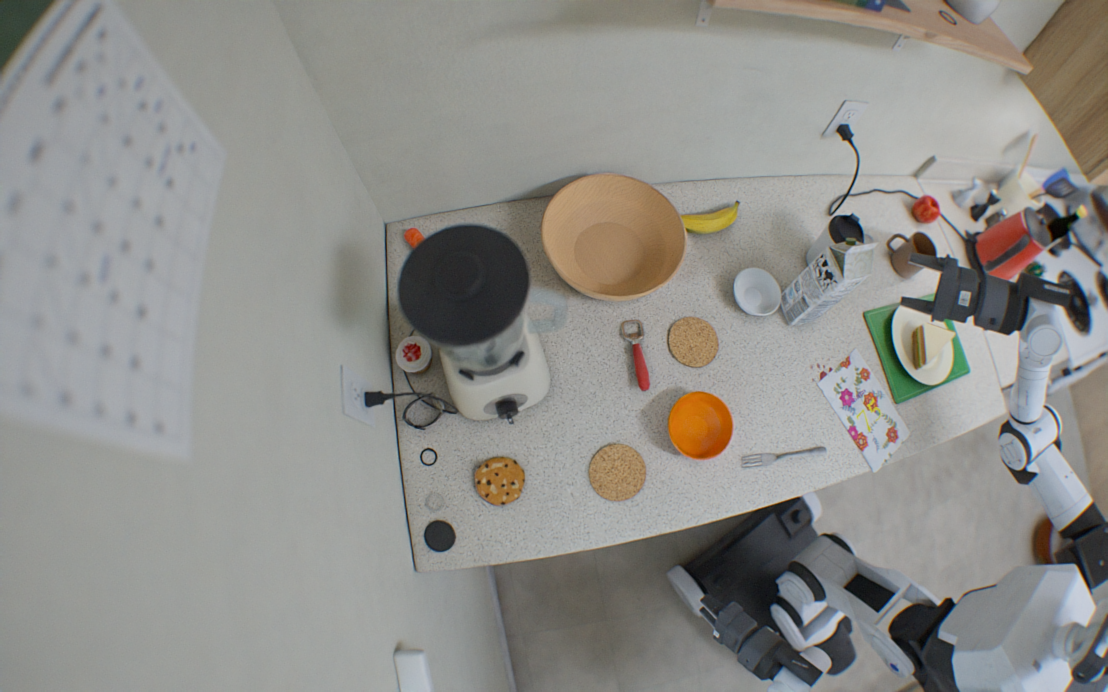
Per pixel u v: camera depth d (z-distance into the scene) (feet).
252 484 1.134
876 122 2.695
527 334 2.344
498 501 2.502
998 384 2.761
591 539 2.486
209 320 1.055
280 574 1.149
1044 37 1.562
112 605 0.524
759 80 2.319
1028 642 1.182
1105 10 0.983
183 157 0.928
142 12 0.679
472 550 2.460
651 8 1.820
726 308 2.921
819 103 2.515
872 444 2.634
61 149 0.511
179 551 0.763
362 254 2.541
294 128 1.686
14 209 0.415
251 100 1.308
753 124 2.702
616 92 2.345
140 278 0.771
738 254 3.047
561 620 4.947
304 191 1.781
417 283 1.635
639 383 2.685
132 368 0.724
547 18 1.823
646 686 4.669
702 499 2.553
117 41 0.608
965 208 3.300
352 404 2.022
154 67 0.760
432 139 2.460
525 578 5.104
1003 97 2.285
